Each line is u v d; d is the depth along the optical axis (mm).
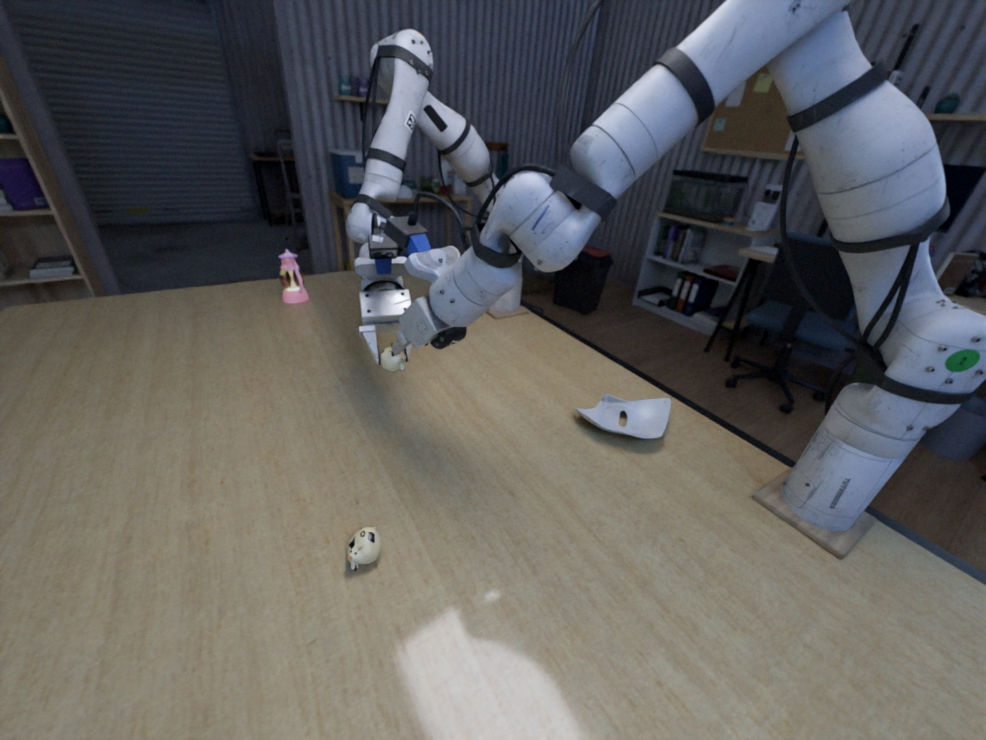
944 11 2077
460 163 924
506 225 412
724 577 517
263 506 563
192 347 921
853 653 448
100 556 486
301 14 2489
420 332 542
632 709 390
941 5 2076
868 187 393
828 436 550
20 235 2233
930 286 474
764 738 378
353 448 674
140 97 4403
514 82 3430
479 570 503
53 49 3939
